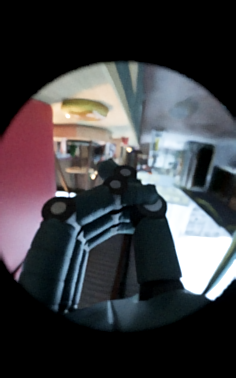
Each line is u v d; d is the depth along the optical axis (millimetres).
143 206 74
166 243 60
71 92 140
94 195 65
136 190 73
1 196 122
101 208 66
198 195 4439
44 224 51
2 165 118
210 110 1758
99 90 136
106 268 1574
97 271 1510
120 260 1589
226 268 352
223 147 3960
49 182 212
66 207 58
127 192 72
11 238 140
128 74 317
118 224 106
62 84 115
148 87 1447
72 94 147
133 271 1597
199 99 1489
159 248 58
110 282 1394
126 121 283
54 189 231
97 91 139
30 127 149
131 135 501
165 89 1431
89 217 64
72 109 175
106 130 409
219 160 4174
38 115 158
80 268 83
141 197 72
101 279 1419
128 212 90
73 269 64
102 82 116
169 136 5050
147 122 3291
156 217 71
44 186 200
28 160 158
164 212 73
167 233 65
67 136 359
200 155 5100
